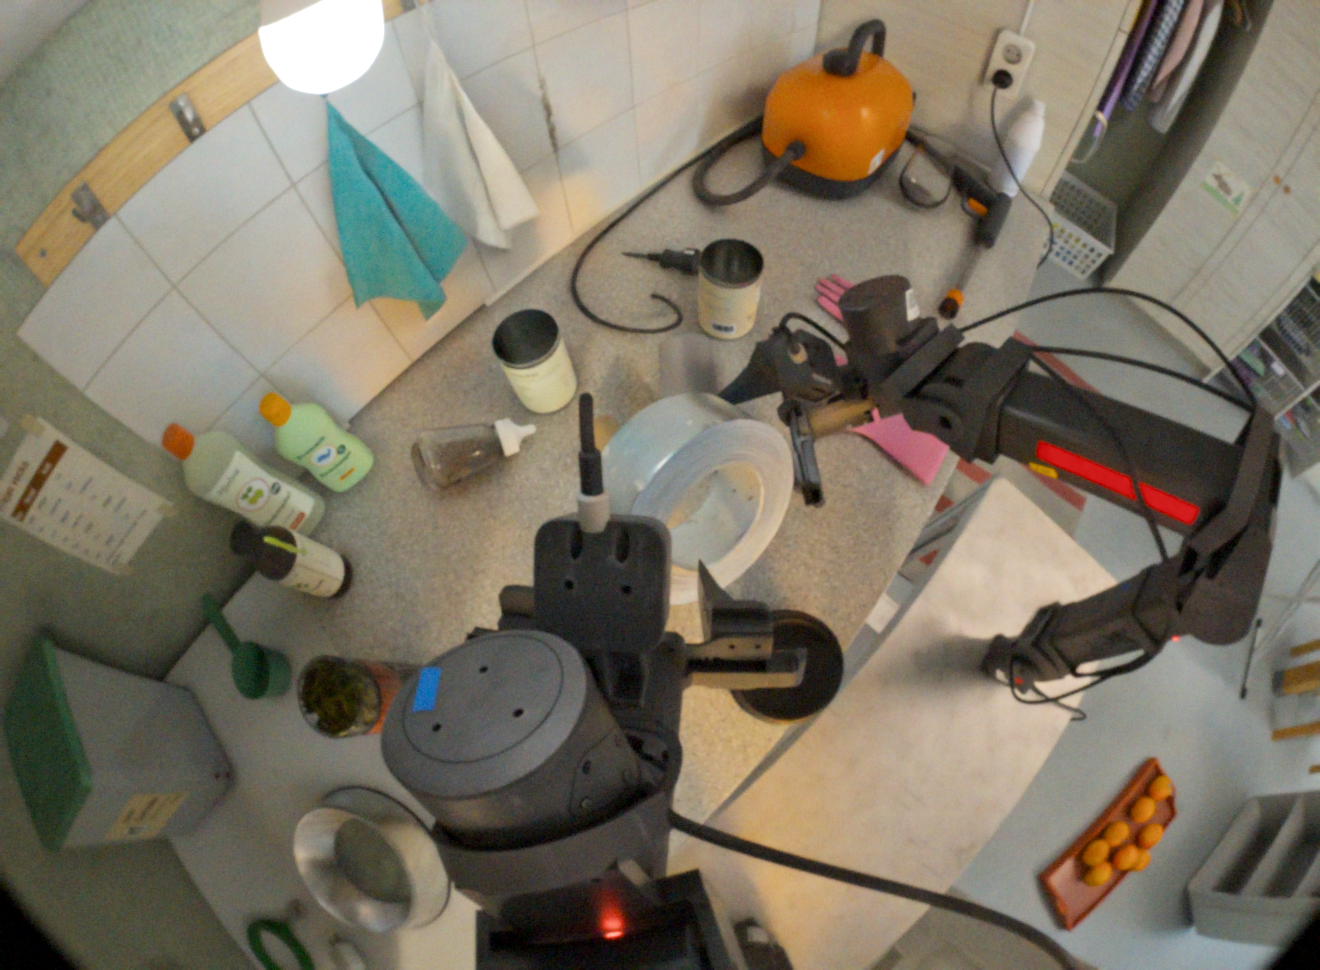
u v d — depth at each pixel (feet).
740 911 1.056
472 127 1.393
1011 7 1.956
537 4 1.452
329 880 0.864
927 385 1.093
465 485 1.708
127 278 0.828
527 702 0.338
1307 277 2.768
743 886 1.119
